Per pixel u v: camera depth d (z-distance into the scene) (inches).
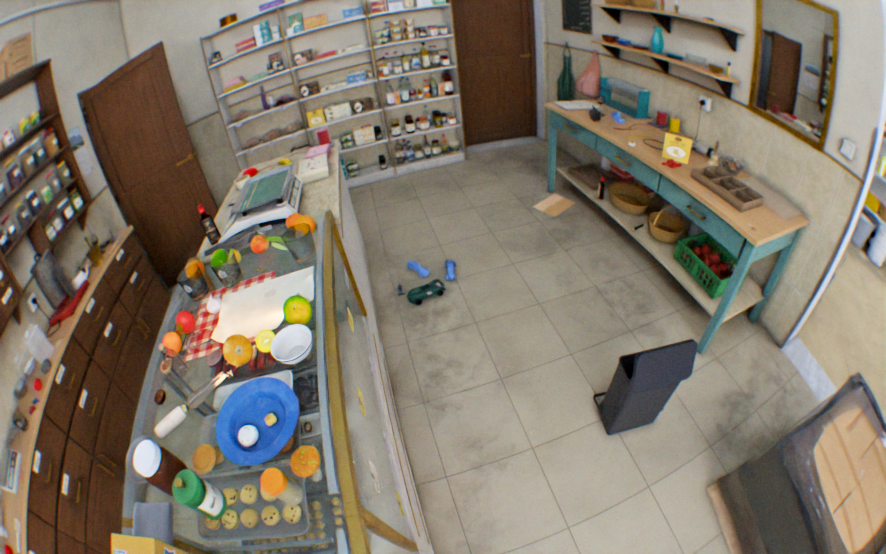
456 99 130.82
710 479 47.58
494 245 101.20
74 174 50.00
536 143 156.13
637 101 85.60
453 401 67.23
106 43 54.95
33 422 23.60
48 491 20.62
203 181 91.91
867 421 27.33
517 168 136.97
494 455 58.50
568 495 51.51
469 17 119.09
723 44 53.06
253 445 22.71
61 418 31.65
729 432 52.97
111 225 73.90
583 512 48.92
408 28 104.71
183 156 84.09
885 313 59.02
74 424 34.95
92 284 50.10
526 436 60.45
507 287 88.43
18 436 20.44
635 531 44.66
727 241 52.60
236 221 45.20
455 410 65.78
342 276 46.50
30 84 23.50
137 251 70.92
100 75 57.44
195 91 96.59
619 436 57.69
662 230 79.72
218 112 106.21
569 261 93.41
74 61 40.70
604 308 80.26
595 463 54.84
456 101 131.67
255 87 106.19
